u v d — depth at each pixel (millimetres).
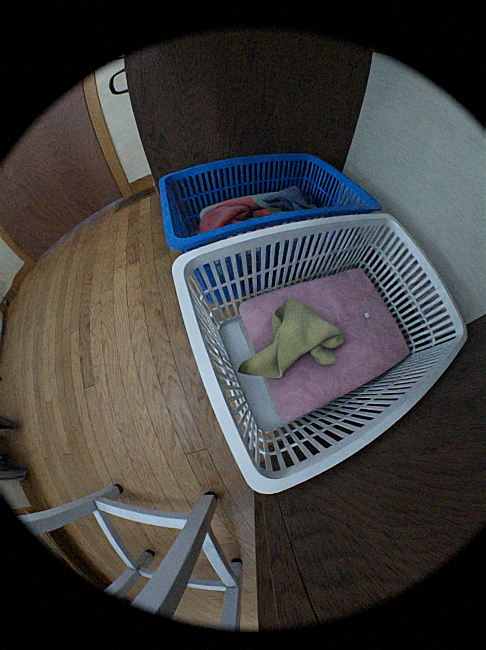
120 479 320
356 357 340
